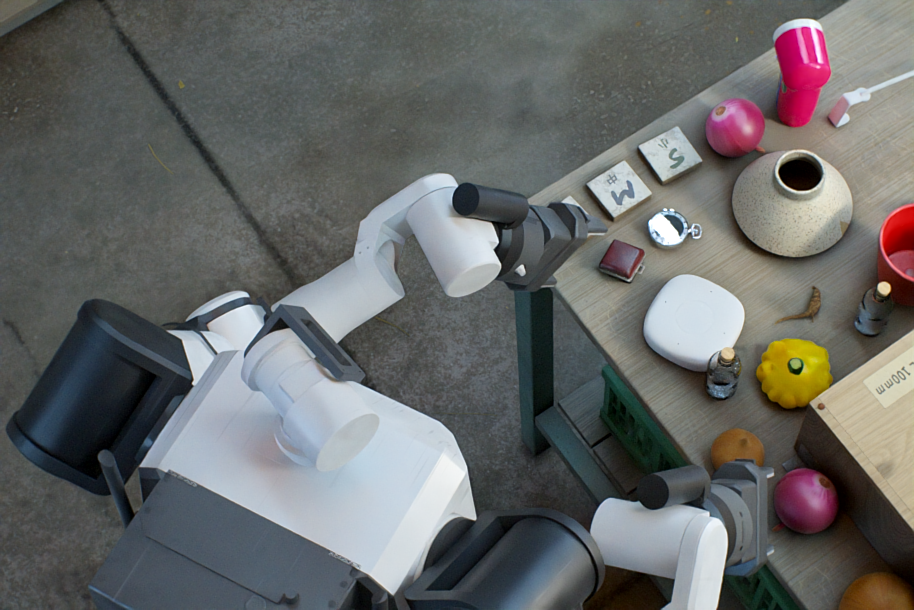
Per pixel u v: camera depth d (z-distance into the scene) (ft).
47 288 9.923
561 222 6.328
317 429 4.522
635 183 7.068
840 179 6.944
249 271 9.910
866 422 6.133
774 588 7.641
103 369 4.987
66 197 10.175
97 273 9.949
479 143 10.199
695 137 7.200
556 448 8.768
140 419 5.056
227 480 4.827
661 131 7.220
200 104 10.406
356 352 9.662
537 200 7.107
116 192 10.174
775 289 6.887
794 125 7.167
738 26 10.469
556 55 10.437
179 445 4.882
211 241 10.004
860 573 6.376
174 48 10.590
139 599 4.640
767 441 6.616
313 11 10.658
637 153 7.180
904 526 6.010
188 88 10.459
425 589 4.684
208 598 4.646
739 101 7.010
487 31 10.533
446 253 5.795
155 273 9.931
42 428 5.028
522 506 9.236
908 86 7.262
